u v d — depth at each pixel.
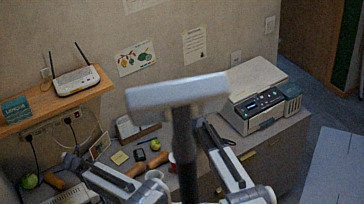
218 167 1.342
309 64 3.588
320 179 2.710
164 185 1.261
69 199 1.737
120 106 2.022
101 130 2.012
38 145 1.867
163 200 1.209
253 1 2.111
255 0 2.115
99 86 1.630
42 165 1.951
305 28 3.426
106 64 1.828
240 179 1.222
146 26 1.830
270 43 2.390
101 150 2.028
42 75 1.662
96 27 1.688
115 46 1.799
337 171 2.747
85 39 1.691
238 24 2.149
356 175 2.699
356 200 2.537
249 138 2.038
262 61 2.228
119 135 2.036
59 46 1.639
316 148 2.936
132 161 1.982
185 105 0.801
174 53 2.019
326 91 3.442
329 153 2.885
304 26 3.426
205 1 1.934
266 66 2.189
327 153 2.887
